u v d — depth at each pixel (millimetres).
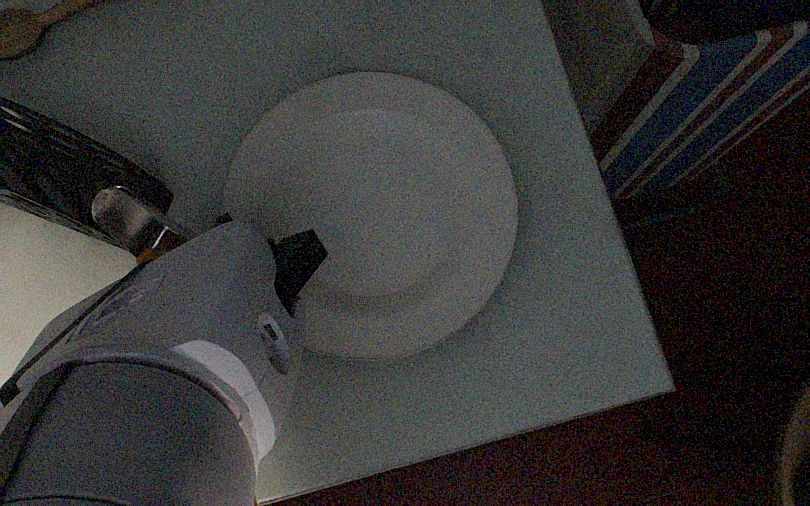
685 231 1228
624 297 432
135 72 464
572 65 804
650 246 1222
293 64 466
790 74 725
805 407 716
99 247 438
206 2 476
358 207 439
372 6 476
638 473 1138
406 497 1129
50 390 186
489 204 430
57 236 440
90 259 436
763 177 1250
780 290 1205
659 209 1237
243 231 283
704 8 998
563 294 432
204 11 474
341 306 419
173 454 177
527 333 427
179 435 184
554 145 454
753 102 786
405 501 1128
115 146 453
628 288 433
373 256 432
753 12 901
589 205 445
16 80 463
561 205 445
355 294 426
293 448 412
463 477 1136
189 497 171
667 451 1146
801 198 1242
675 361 1178
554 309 430
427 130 442
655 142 838
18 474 161
